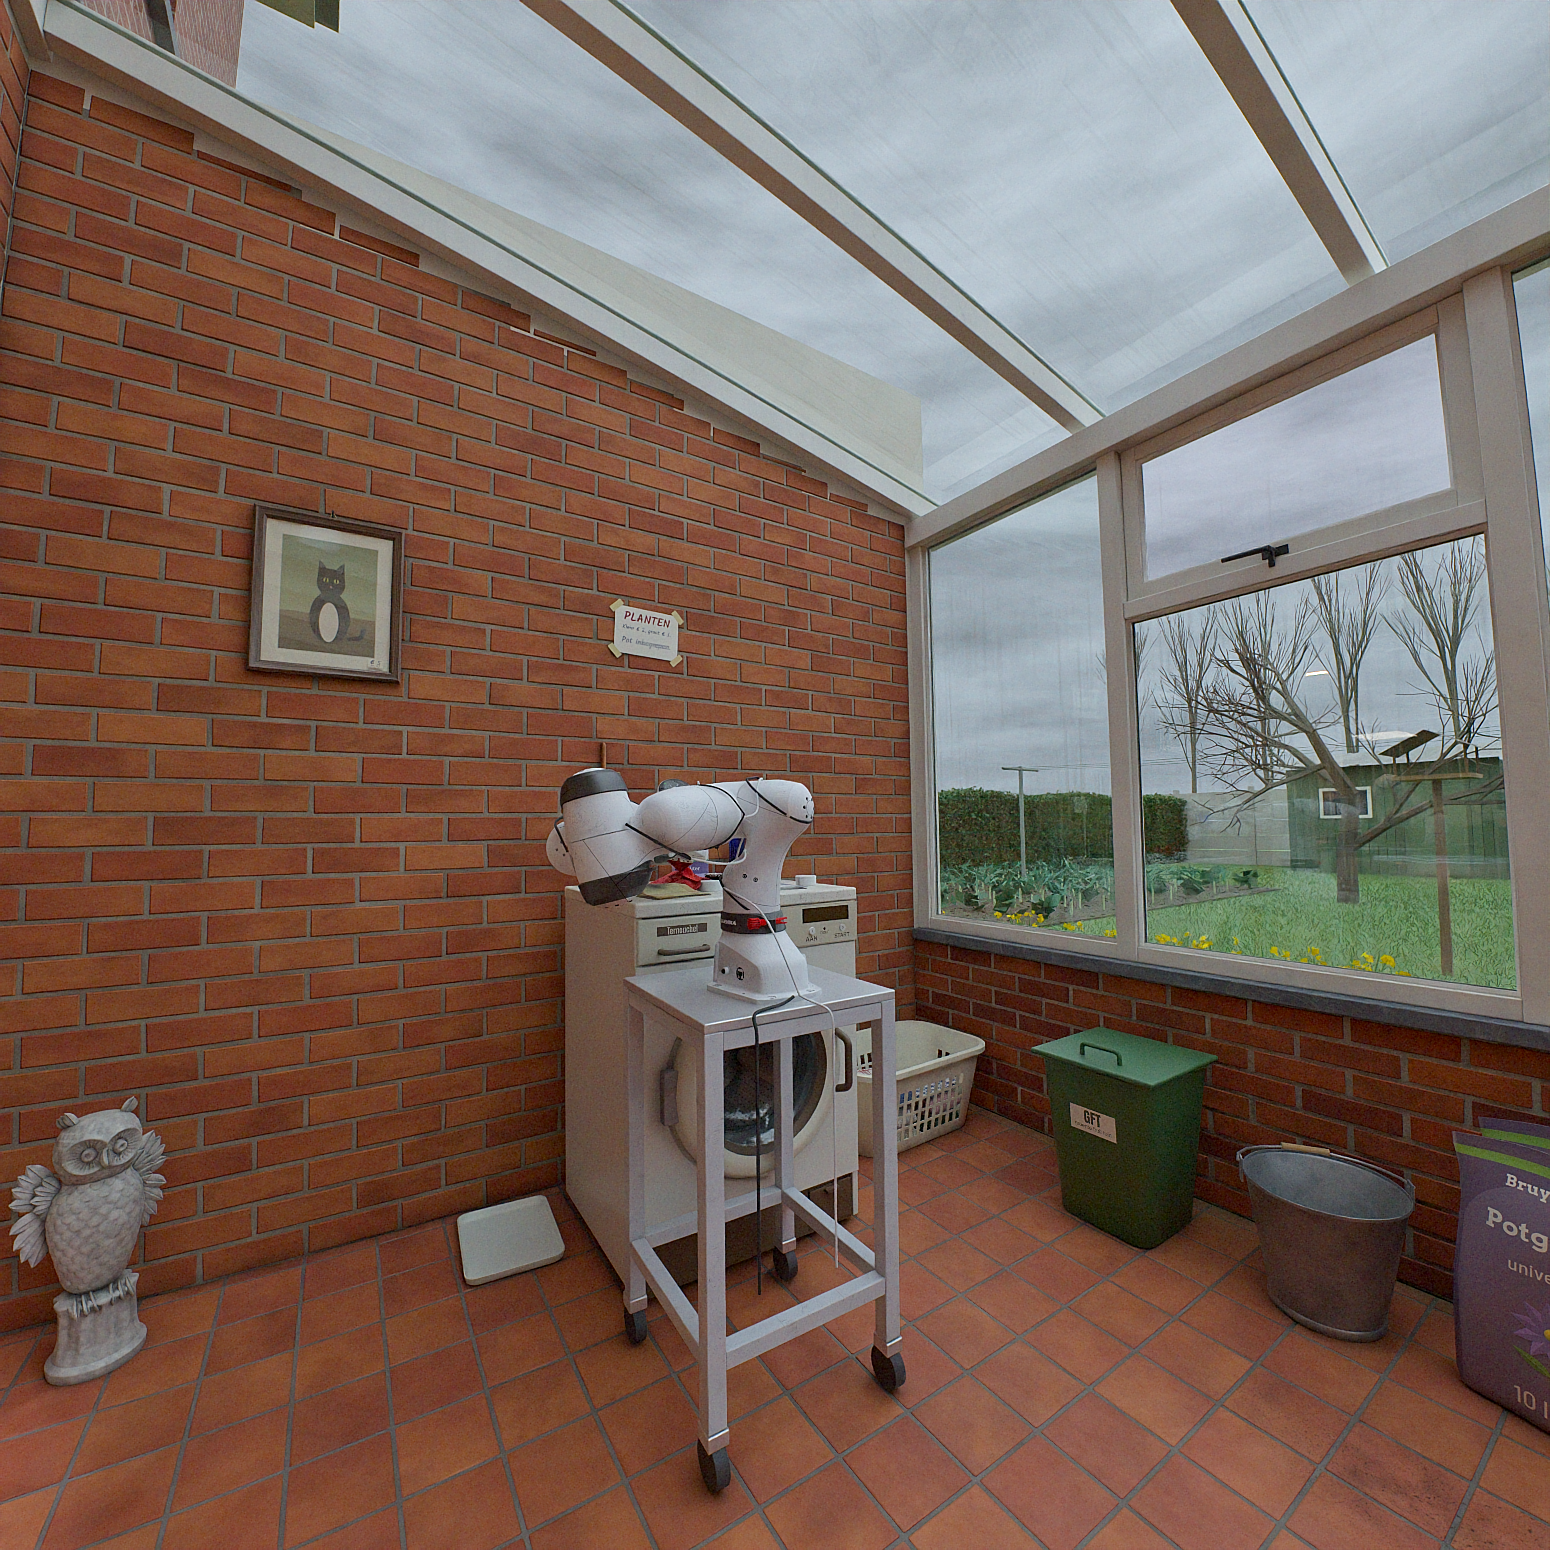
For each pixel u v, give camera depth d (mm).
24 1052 1299
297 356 1619
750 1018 1049
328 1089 1579
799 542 2441
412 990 1692
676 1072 1398
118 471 1424
